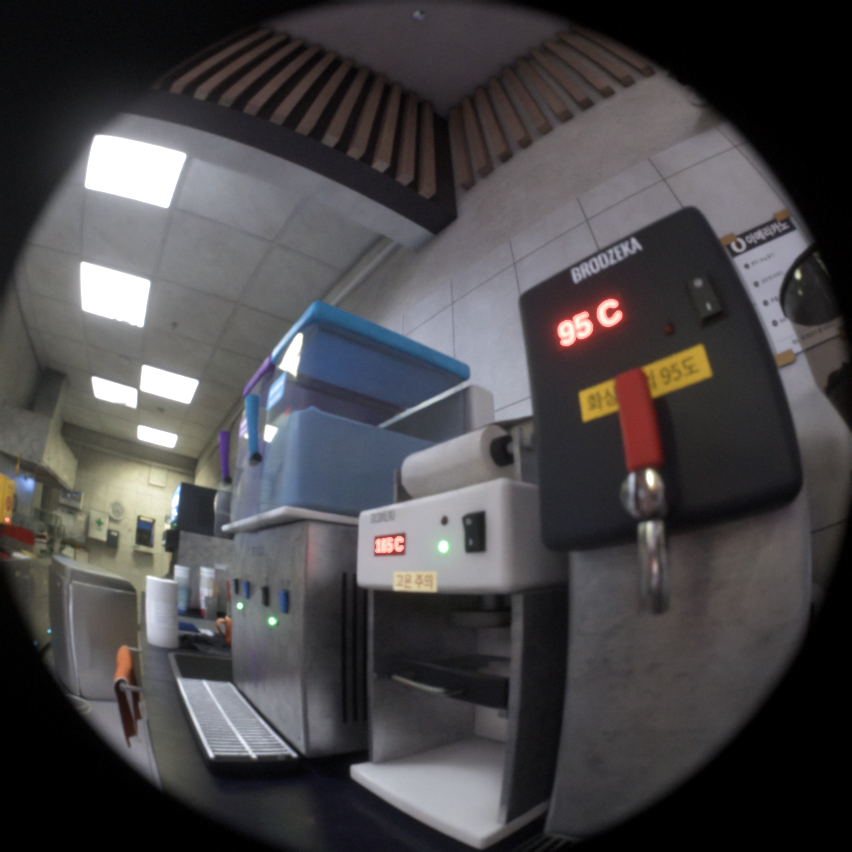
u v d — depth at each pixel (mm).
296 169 1061
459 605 559
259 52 851
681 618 208
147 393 3310
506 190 1111
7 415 1813
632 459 198
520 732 270
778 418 150
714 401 188
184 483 2082
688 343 208
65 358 2522
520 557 323
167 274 1860
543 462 285
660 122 645
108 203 1243
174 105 688
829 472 331
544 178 980
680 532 212
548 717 296
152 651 835
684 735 163
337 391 864
